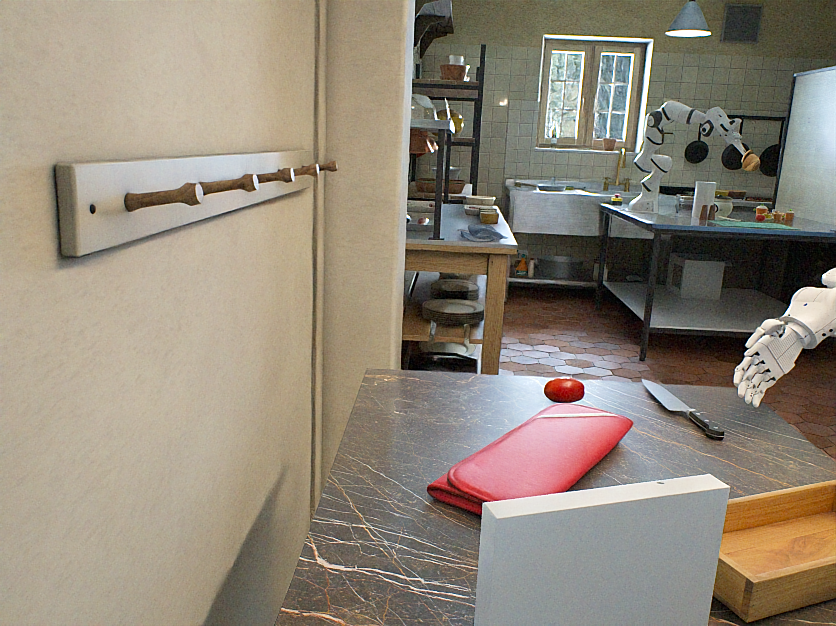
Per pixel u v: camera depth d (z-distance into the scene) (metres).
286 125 1.551
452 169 5.175
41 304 0.666
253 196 1.263
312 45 1.766
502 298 2.745
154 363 0.929
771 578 0.755
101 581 0.816
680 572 0.706
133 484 0.886
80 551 0.765
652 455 1.171
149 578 0.952
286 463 1.741
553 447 1.105
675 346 4.794
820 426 3.489
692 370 4.285
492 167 6.310
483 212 3.334
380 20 1.921
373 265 2.080
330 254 2.079
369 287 2.096
